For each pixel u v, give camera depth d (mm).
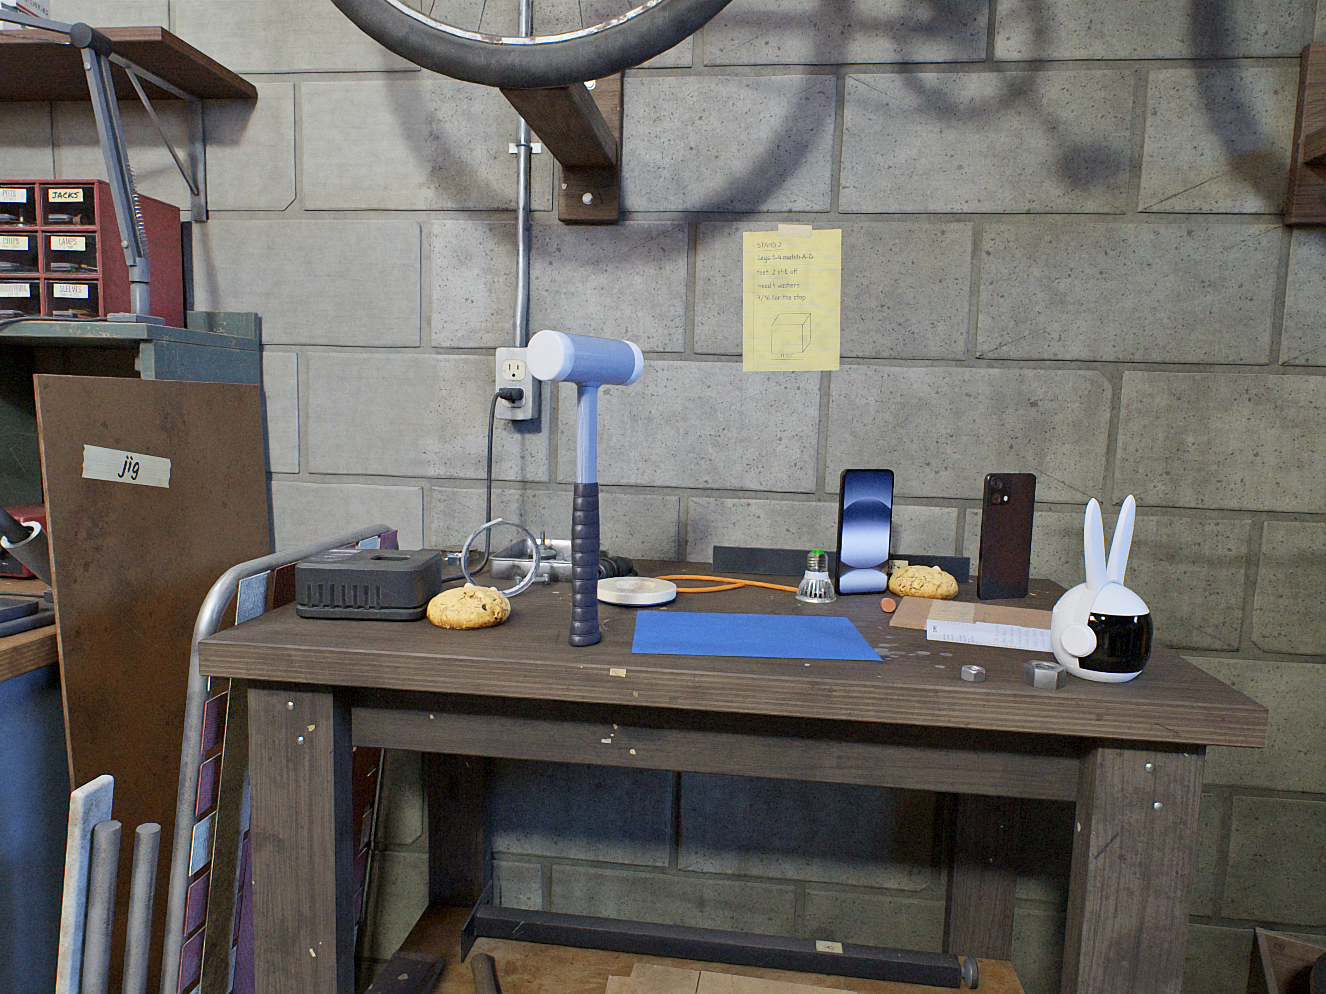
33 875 975
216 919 940
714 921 1375
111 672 1038
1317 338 1183
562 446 1323
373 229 1322
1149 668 817
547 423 1323
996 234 1218
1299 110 1145
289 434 1373
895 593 1111
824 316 1254
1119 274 1204
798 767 836
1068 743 803
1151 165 1184
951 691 744
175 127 1343
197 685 854
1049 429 1236
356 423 1358
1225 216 1185
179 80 1248
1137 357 1213
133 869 856
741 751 841
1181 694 743
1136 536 1238
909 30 1203
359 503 1371
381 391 1348
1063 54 1183
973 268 1230
